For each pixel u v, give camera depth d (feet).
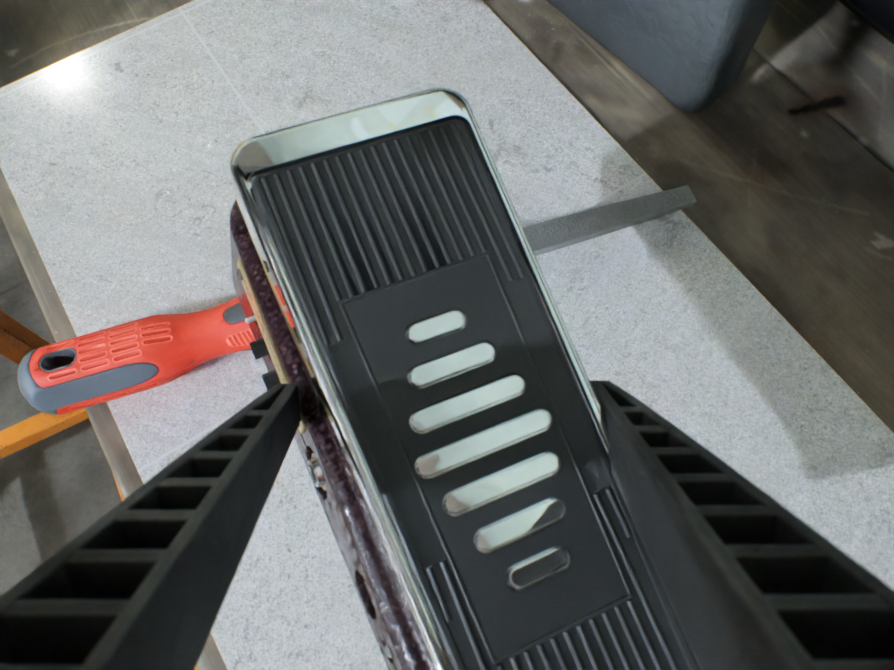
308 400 0.479
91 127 1.184
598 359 0.974
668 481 0.316
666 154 1.126
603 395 0.439
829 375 0.951
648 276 1.025
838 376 0.950
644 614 0.388
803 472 0.899
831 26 1.225
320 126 0.452
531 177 1.106
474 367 0.422
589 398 0.421
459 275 0.434
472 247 0.441
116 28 1.293
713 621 0.256
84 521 3.528
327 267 0.423
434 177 0.453
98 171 1.145
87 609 0.228
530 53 1.213
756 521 0.287
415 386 0.412
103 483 3.604
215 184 1.125
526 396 0.416
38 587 0.243
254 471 0.362
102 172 1.144
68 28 1.298
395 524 0.385
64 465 3.652
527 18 1.261
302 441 0.514
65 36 1.289
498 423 0.409
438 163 0.457
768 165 1.109
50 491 3.598
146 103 1.201
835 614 0.224
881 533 0.865
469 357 0.418
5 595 0.235
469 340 0.422
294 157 0.442
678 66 1.097
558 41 1.236
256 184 0.434
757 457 0.909
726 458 0.911
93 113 1.197
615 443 0.399
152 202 1.115
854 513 0.876
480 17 1.253
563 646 0.378
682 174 1.109
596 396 0.448
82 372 0.896
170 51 1.249
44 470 3.645
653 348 0.978
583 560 0.392
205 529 0.287
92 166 1.150
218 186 1.123
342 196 0.439
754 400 0.941
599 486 0.406
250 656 0.836
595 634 0.381
